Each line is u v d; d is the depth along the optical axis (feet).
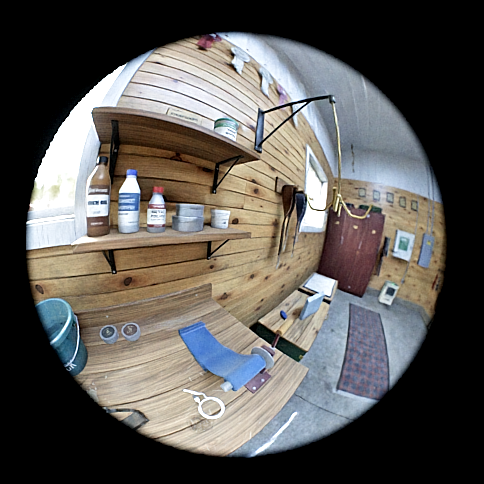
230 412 0.573
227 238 1.502
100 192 0.669
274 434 0.935
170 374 0.857
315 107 4.275
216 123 1.286
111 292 1.206
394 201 5.329
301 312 3.540
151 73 0.584
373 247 6.280
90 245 0.595
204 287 2.197
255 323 4.231
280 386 0.844
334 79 1.879
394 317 4.007
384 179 5.595
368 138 4.630
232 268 2.682
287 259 4.553
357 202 7.890
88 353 0.570
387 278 6.160
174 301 1.842
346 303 6.579
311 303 3.452
